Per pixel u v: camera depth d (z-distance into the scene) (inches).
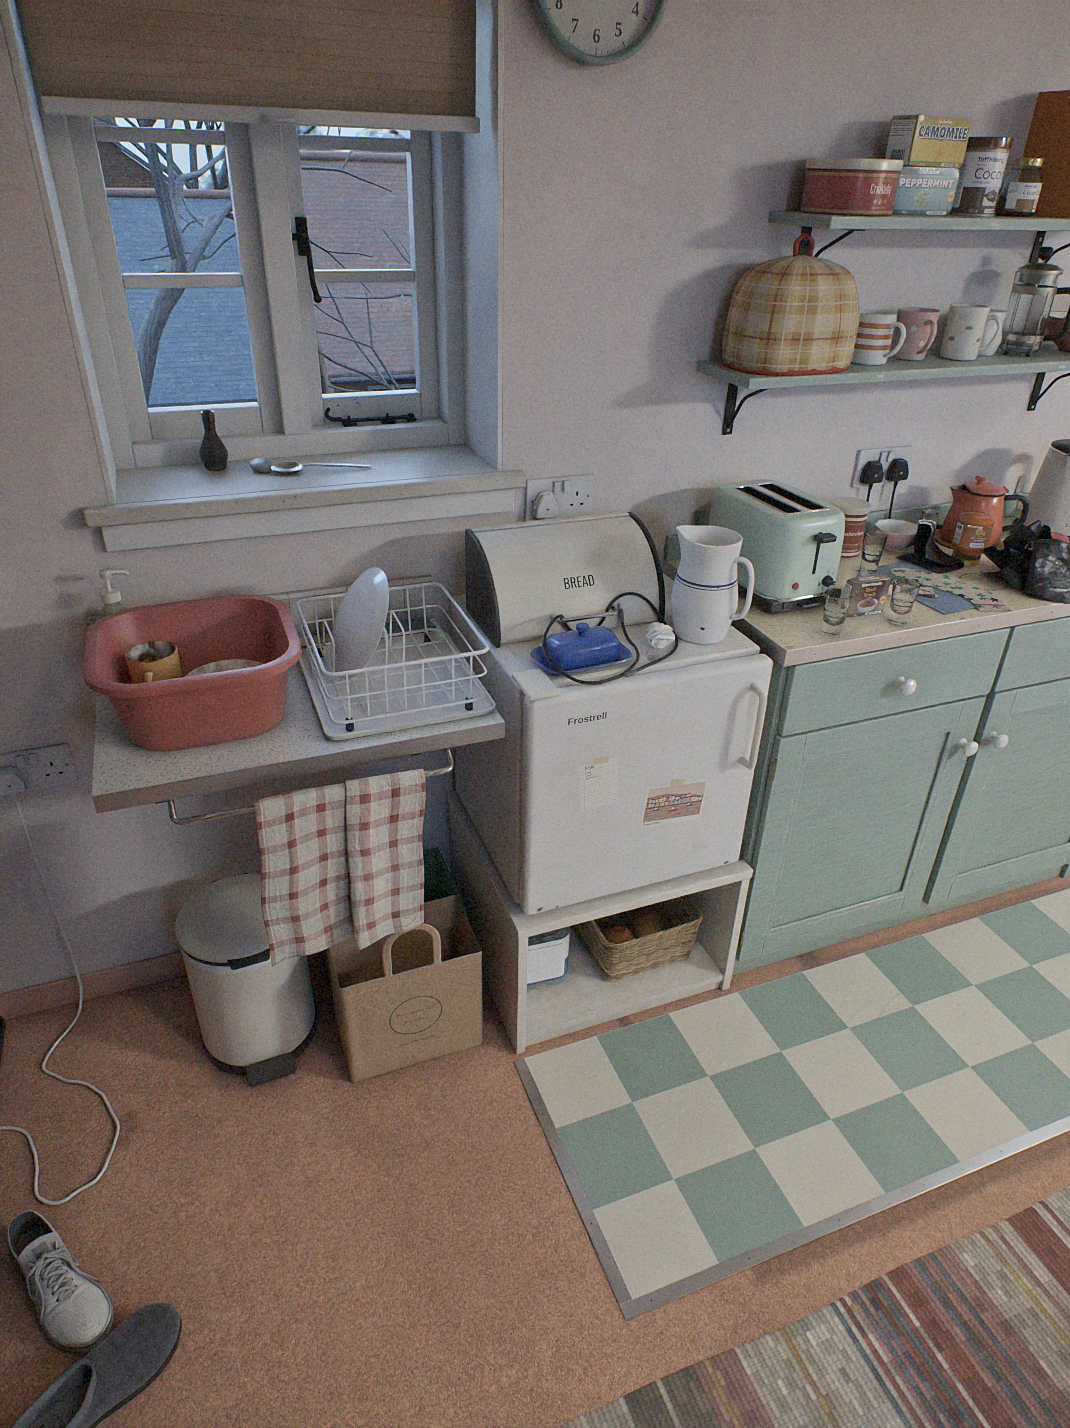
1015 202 71.49
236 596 64.65
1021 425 89.59
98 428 60.08
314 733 59.68
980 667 75.28
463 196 68.50
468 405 75.86
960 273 78.61
